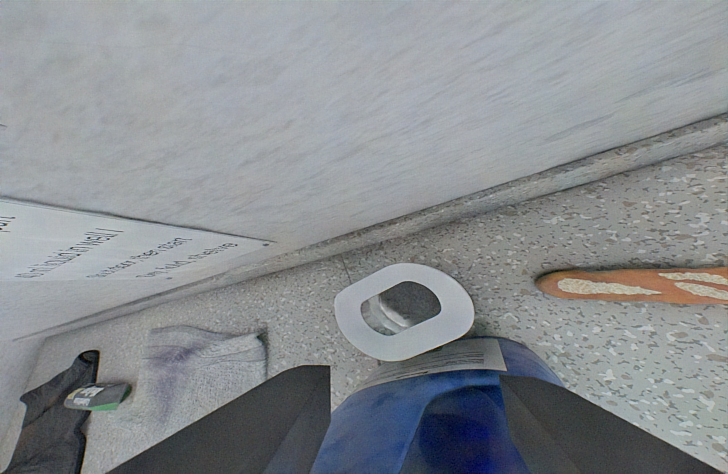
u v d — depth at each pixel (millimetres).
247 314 365
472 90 99
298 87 83
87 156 94
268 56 71
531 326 204
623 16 80
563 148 169
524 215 242
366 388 162
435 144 133
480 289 234
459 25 73
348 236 264
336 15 64
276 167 125
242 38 65
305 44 70
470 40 78
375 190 177
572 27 81
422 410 107
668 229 190
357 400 144
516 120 126
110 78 68
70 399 407
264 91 82
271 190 147
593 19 79
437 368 154
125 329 514
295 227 222
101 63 64
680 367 160
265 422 50
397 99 96
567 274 190
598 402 170
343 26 67
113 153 95
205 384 341
